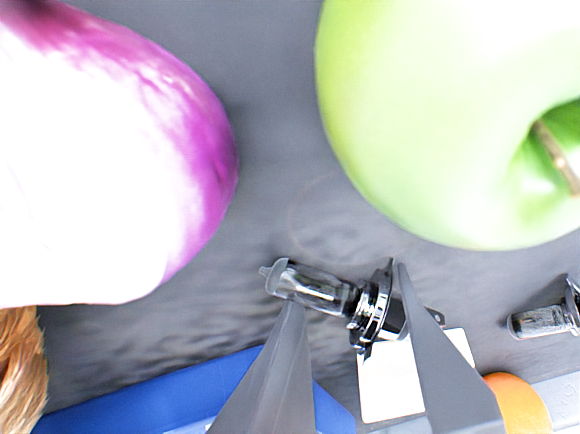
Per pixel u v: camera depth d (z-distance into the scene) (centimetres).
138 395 20.6
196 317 18.6
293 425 14.0
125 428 19.5
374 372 22.6
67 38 6.3
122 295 8.9
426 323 13.5
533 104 5.0
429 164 5.3
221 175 8.3
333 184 14.6
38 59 5.9
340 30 5.7
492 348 29.2
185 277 16.5
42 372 13.5
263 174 13.6
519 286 23.3
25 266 8.5
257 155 13.0
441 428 10.2
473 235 7.0
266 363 13.7
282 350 14.5
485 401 10.5
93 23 7.0
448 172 5.4
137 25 9.7
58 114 6.4
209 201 7.9
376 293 16.3
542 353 32.2
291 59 11.0
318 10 10.3
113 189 6.9
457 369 11.6
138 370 20.6
